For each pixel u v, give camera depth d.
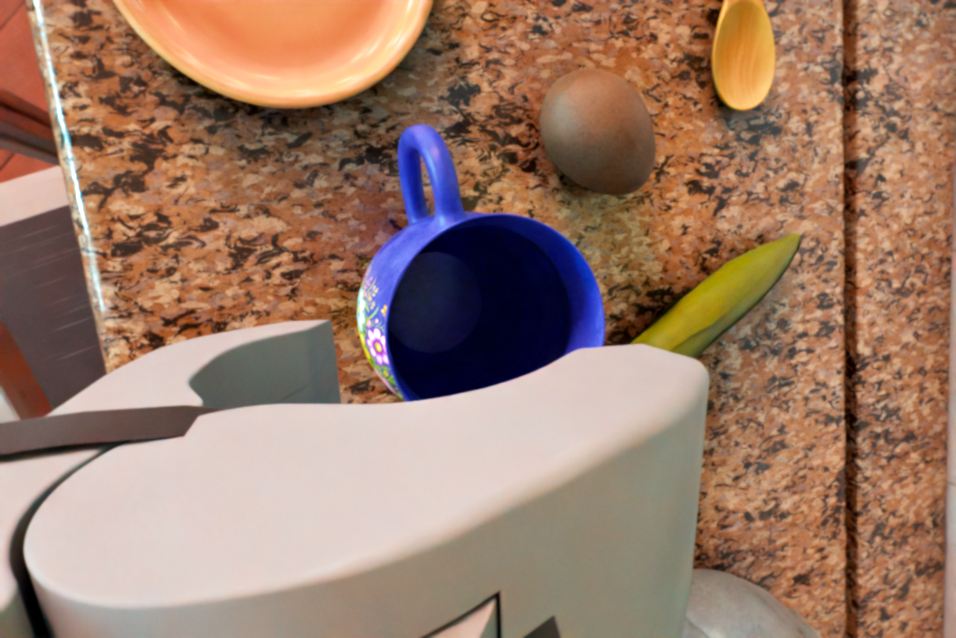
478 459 0.078
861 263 0.466
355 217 0.346
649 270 0.409
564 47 0.371
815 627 0.502
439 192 0.259
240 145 0.323
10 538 0.066
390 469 0.076
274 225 0.333
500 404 0.093
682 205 0.411
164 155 0.313
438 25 0.346
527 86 0.367
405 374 0.341
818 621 0.502
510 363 0.343
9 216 0.928
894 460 0.505
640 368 0.117
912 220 0.476
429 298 0.362
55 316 0.876
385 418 0.089
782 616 0.389
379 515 0.067
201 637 0.057
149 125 0.309
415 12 0.317
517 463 0.076
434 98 0.351
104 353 0.323
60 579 0.059
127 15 0.276
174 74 0.309
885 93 0.452
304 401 0.149
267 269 0.335
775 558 0.478
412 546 0.063
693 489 0.122
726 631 0.368
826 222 0.450
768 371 0.452
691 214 0.414
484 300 0.371
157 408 0.092
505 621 0.074
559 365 0.112
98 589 0.057
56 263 0.868
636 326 0.412
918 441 0.510
